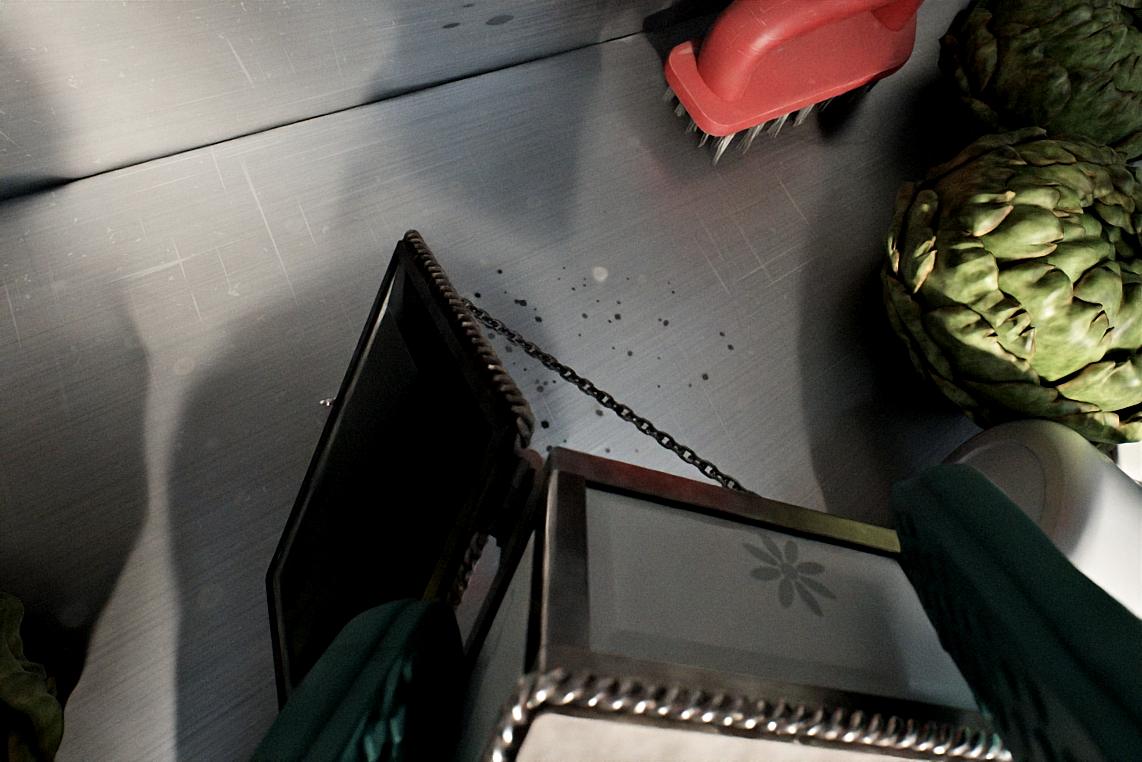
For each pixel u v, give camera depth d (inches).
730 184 11.55
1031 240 8.50
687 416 9.37
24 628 6.28
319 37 8.36
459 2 9.18
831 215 11.99
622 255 10.21
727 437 9.42
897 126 13.70
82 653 6.33
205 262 8.25
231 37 7.62
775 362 10.23
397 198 9.45
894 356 11.01
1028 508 7.37
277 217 8.78
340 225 9.01
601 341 9.46
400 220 9.32
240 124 8.99
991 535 2.45
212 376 7.71
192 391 7.58
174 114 8.19
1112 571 6.36
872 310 11.30
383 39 9.02
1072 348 8.21
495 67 11.08
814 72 11.62
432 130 10.13
